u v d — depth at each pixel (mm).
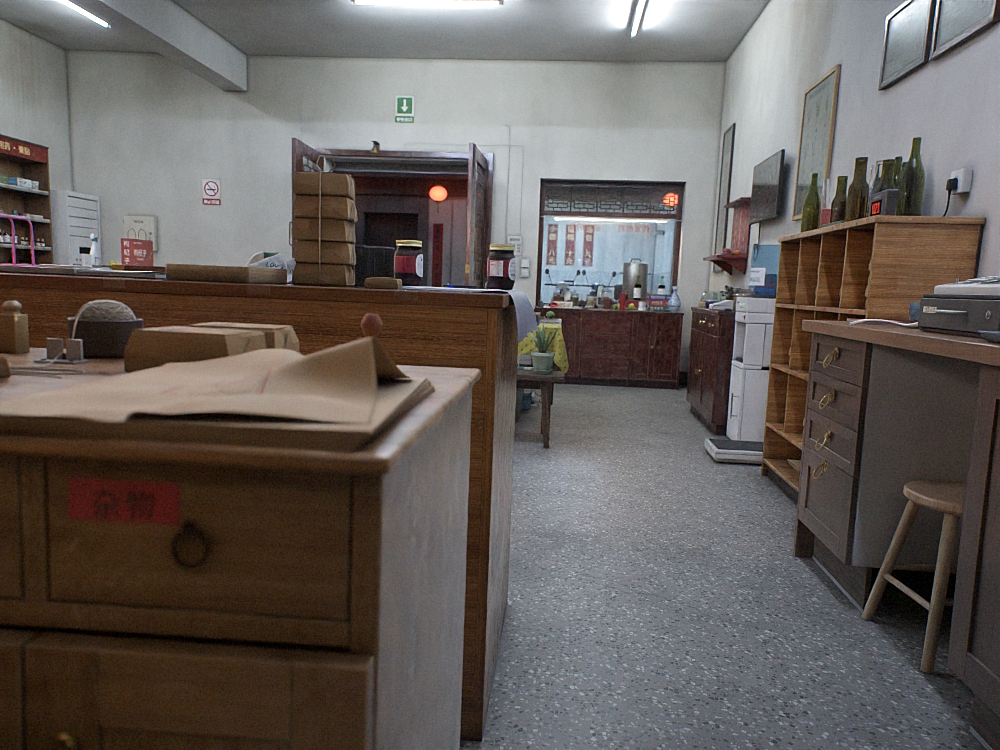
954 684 1928
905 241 2682
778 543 2934
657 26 6414
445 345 1500
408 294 1491
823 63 4456
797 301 3598
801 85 4860
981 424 1613
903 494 2273
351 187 1711
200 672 532
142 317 1549
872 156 3654
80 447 516
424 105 7639
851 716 1758
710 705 1773
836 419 2437
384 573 548
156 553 549
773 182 5106
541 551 2737
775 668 1960
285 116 7780
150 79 7859
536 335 4475
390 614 576
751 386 4635
